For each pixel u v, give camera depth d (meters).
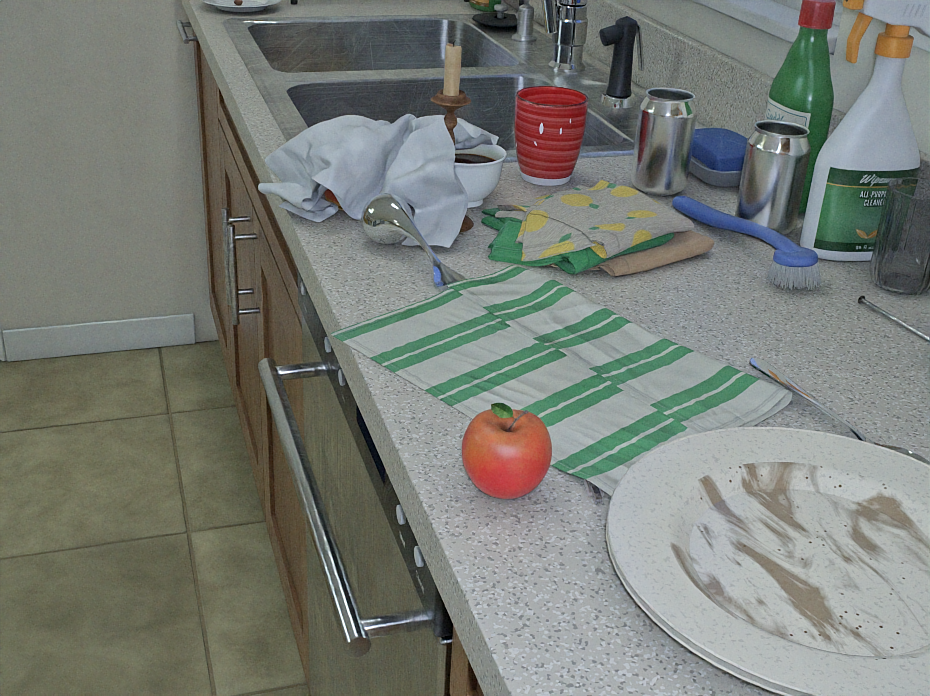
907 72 1.206
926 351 1.001
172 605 2.011
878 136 1.118
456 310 1.027
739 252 1.184
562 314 1.025
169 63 2.552
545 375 0.928
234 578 2.083
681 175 1.311
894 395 0.928
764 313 1.055
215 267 2.651
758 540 0.726
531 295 1.058
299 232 1.176
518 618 0.668
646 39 1.725
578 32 1.775
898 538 0.735
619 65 1.619
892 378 0.954
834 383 0.941
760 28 1.419
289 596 1.816
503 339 0.981
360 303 1.034
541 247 1.129
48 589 2.032
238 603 2.023
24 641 1.914
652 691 0.621
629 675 0.631
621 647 0.651
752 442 0.805
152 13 2.492
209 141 2.473
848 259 1.171
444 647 0.862
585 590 0.693
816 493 0.776
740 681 0.631
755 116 1.458
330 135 1.203
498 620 0.666
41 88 2.495
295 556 1.755
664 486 0.753
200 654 1.907
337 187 1.165
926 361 0.984
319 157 1.183
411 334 0.981
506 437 0.744
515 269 1.104
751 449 0.798
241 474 2.377
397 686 1.027
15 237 2.627
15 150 2.538
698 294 1.086
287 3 2.191
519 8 1.963
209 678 1.860
